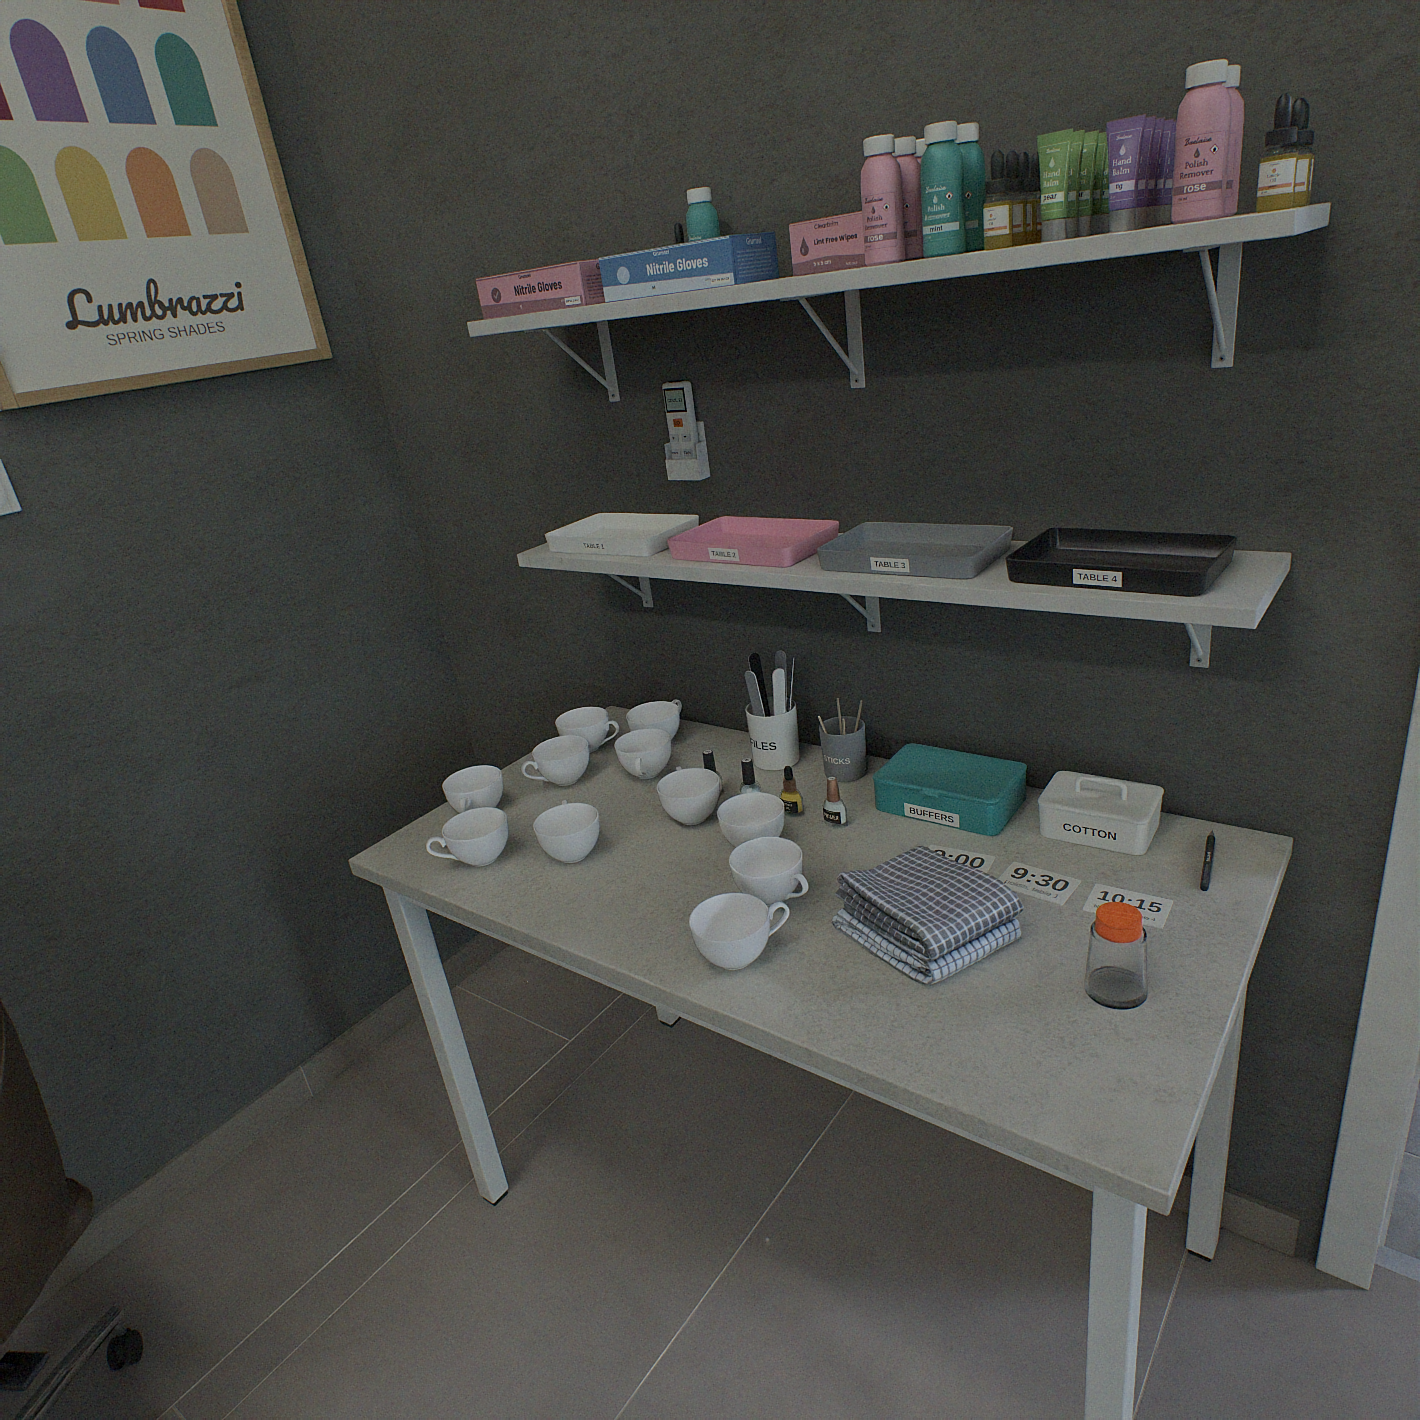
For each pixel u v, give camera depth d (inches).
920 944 42.17
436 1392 59.21
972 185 42.15
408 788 87.53
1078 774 53.54
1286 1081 55.90
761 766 63.46
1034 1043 38.95
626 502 68.52
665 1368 58.75
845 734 62.01
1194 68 34.23
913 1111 40.12
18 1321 45.77
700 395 61.19
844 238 47.55
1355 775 47.23
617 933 49.29
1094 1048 38.31
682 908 50.54
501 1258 67.03
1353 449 42.09
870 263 43.63
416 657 86.19
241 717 74.23
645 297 51.79
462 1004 92.39
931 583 47.76
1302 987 53.09
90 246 61.47
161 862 71.00
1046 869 49.55
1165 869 48.26
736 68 51.56
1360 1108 53.33
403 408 78.95
